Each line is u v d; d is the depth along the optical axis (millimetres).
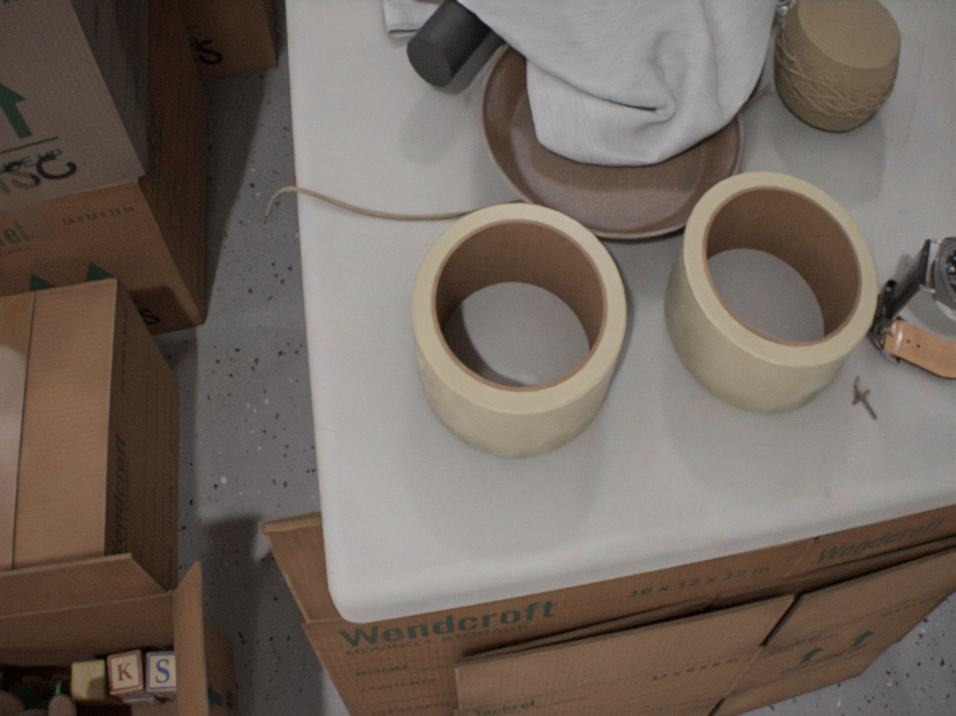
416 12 519
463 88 502
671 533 401
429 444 419
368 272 456
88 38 827
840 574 744
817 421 419
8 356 979
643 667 802
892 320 408
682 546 404
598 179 469
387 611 408
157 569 1066
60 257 1096
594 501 406
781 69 473
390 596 396
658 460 413
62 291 1014
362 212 468
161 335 1292
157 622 972
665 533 401
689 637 752
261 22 1397
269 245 1347
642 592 701
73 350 983
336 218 469
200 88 1412
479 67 508
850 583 732
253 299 1311
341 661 737
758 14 459
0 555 888
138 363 1076
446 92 501
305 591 602
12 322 997
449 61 462
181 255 1193
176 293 1213
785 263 454
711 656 816
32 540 897
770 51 512
